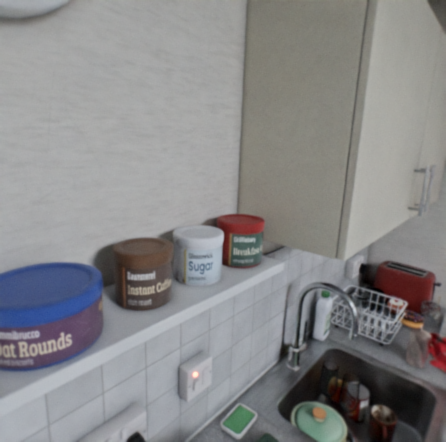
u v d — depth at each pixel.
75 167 0.524
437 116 1.209
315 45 0.668
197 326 0.816
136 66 0.575
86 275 0.462
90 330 0.422
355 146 0.647
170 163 0.671
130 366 0.673
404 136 0.895
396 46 0.707
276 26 0.719
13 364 0.374
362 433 1.106
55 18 0.465
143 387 0.711
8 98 0.440
